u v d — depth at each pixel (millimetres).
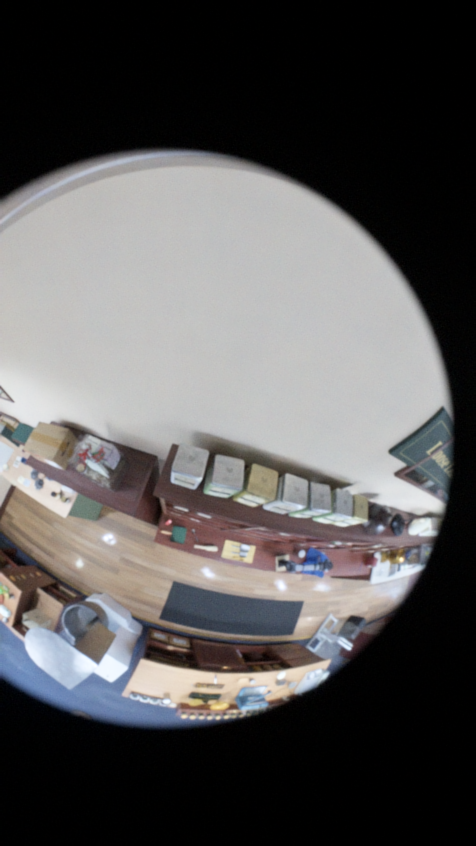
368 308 134
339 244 86
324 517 522
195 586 1963
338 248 93
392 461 334
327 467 529
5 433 1780
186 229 166
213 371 403
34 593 1379
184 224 159
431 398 121
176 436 730
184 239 182
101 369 524
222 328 304
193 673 805
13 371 709
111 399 654
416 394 156
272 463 650
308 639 1229
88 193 111
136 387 549
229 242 167
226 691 616
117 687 1032
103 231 184
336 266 119
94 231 183
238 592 1874
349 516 442
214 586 1948
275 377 348
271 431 501
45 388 753
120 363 479
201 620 1701
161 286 267
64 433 882
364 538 493
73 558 2129
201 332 328
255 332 285
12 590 1139
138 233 184
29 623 1046
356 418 317
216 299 259
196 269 223
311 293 179
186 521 1613
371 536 487
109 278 271
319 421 388
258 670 812
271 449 576
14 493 2573
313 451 494
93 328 394
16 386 851
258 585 1893
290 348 279
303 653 887
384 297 98
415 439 210
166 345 384
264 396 406
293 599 1691
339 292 149
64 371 590
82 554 2168
